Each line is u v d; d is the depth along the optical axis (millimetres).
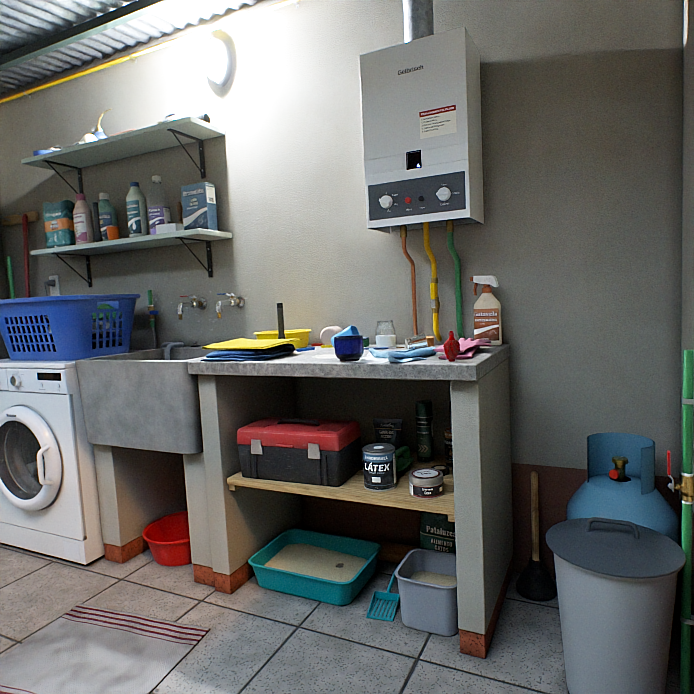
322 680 1457
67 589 2004
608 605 1210
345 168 2093
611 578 1187
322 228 2166
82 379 2076
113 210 2537
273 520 2148
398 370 1483
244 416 1978
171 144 2423
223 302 2267
